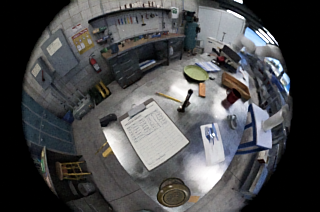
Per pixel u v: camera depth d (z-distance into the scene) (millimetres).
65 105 1155
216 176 201
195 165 254
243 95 395
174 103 427
